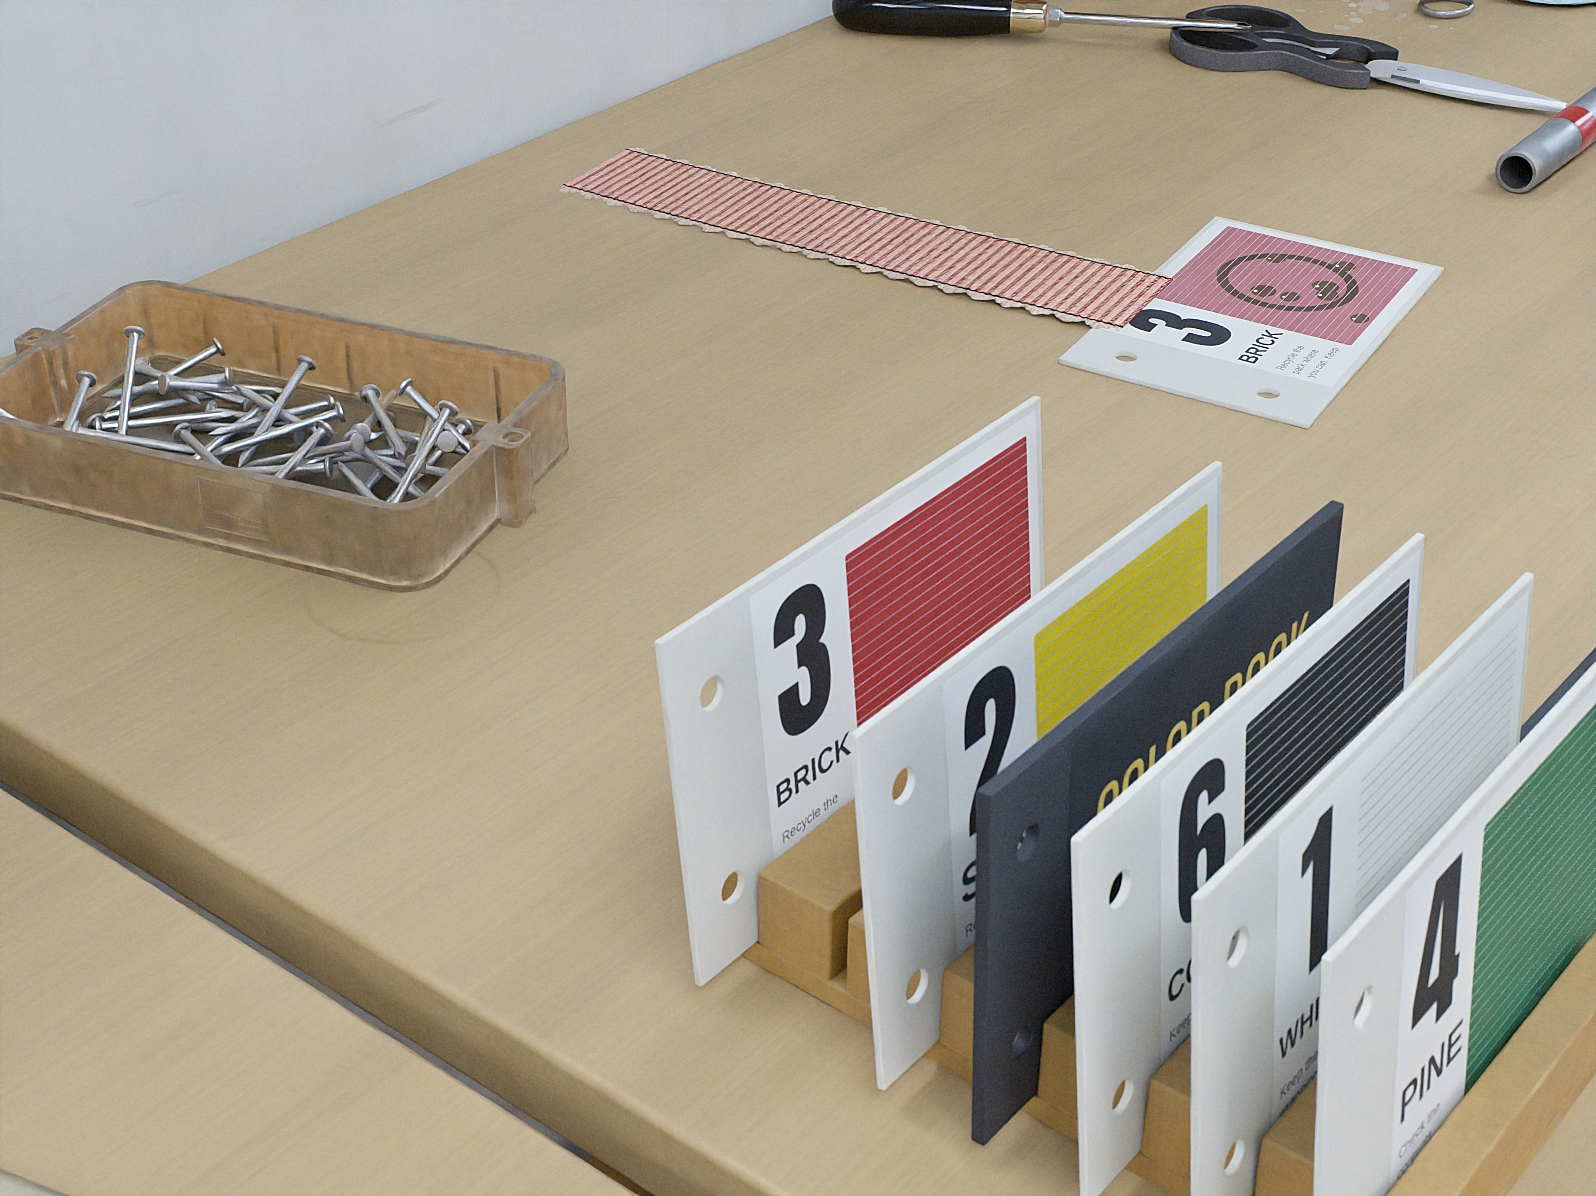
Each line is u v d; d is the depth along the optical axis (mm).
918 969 583
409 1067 602
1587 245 1036
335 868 669
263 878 667
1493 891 539
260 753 715
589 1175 572
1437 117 1164
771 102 1175
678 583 798
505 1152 578
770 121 1154
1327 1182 502
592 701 739
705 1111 590
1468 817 514
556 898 659
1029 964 558
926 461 870
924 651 660
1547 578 805
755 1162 576
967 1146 581
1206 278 1000
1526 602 596
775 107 1169
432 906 656
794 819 630
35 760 726
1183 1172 561
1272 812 580
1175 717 580
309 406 883
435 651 762
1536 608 789
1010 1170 574
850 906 613
